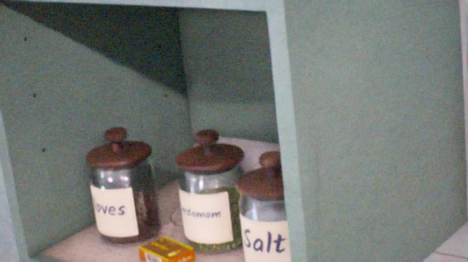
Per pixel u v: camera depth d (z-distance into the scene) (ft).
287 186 2.889
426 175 3.469
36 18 3.668
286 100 2.795
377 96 3.141
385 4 3.121
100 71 3.959
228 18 4.115
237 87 4.201
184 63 4.336
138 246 3.767
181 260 3.559
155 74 4.210
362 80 3.060
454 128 3.604
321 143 2.919
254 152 3.911
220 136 4.105
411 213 3.413
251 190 3.275
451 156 3.610
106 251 3.752
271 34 2.755
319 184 2.936
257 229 3.306
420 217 3.471
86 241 3.855
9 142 3.635
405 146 3.323
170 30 4.251
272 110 4.128
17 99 3.642
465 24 3.598
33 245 3.780
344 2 2.934
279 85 2.794
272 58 2.779
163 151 4.304
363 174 3.127
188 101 4.391
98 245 3.810
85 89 3.907
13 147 3.652
